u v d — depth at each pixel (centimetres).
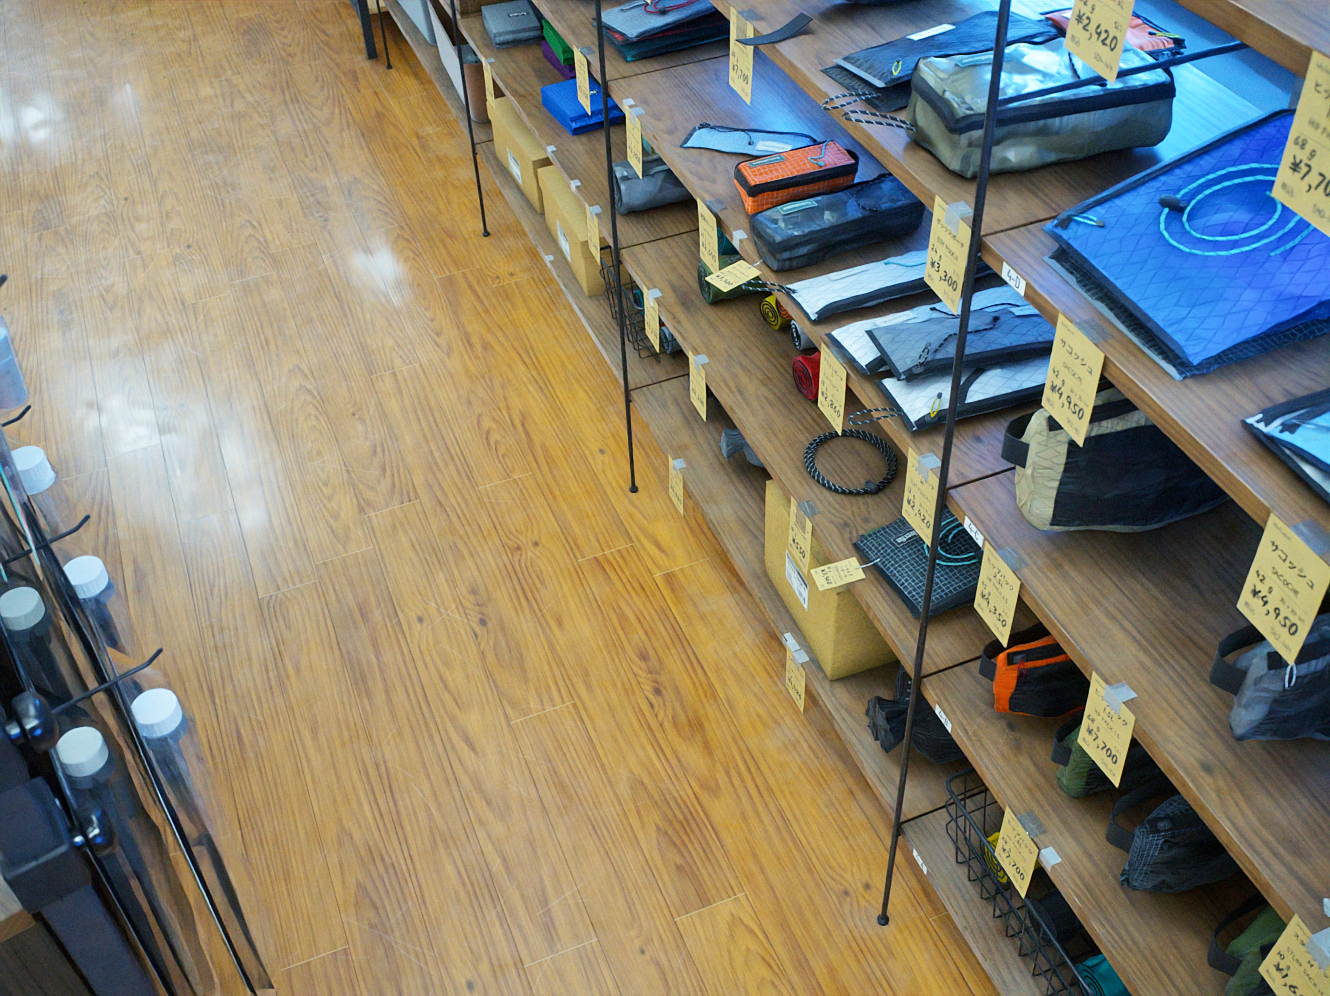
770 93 183.6
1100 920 123.7
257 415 259.2
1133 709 107.3
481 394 261.0
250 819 193.5
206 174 326.4
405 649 215.4
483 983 174.1
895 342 135.7
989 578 122.7
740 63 142.1
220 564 230.7
